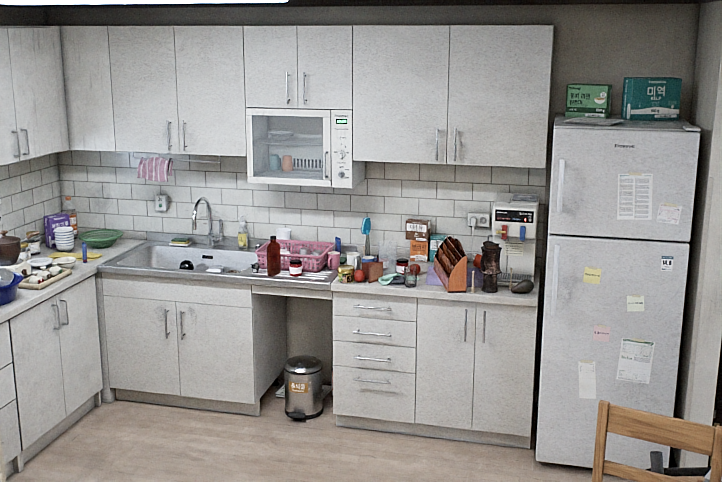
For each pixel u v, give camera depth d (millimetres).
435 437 4419
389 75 4233
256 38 4366
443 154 4253
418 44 4161
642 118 3980
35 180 4977
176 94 4551
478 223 4567
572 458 4045
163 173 4710
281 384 5077
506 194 4455
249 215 4945
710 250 3669
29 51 4348
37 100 4438
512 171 4496
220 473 4069
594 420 3975
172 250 5005
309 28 4283
